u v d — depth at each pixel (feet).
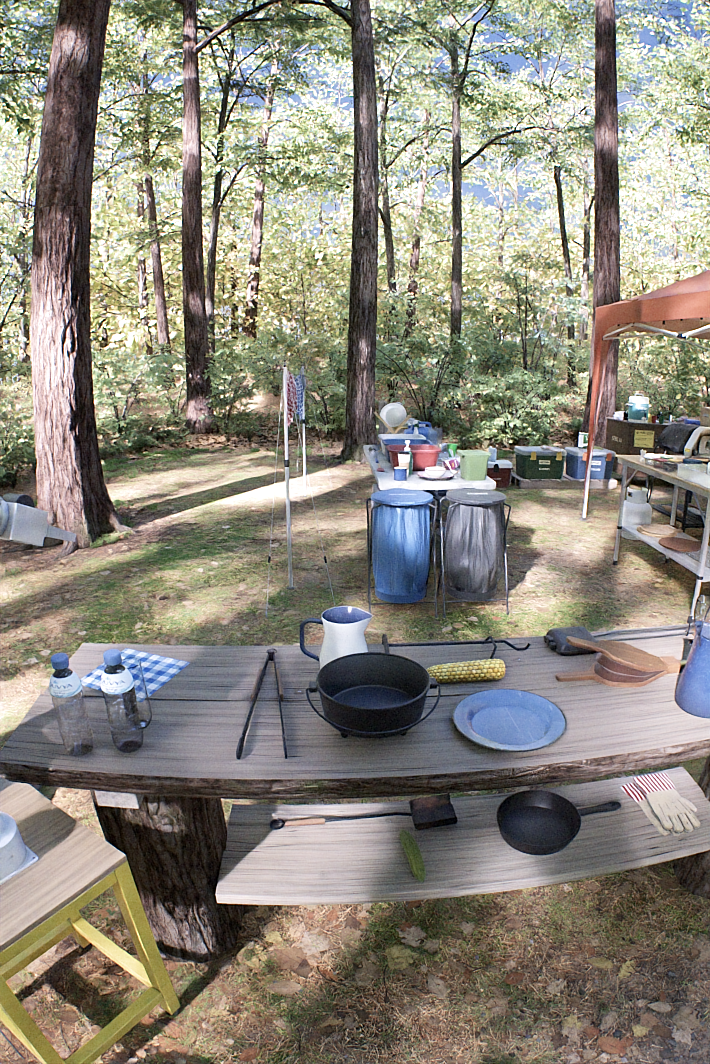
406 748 3.598
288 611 12.049
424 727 3.822
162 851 3.892
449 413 38.834
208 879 4.174
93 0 11.877
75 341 15.349
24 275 22.476
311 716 3.958
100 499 17.047
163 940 4.217
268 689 4.298
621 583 13.330
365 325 27.973
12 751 3.324
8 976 3.428
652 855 4.165
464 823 4.796
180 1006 3.730
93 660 4.616
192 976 4.120
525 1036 3.513
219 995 3.952
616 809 4.617
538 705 3.932
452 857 4.400
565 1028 3.524
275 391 65.439
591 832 4.543
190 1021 3.655
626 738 3.559
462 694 4.227
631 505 16.596
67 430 15.757
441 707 4.058
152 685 4.279
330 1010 3.874
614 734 3.616
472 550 11.426
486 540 11.419
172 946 4.213
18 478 24.920
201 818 4.071
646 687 4.161
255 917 4.854
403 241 98.856
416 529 11.264
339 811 4.987
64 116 12.932
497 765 3.394
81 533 16.159
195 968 4.204
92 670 4.453
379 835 4.683
